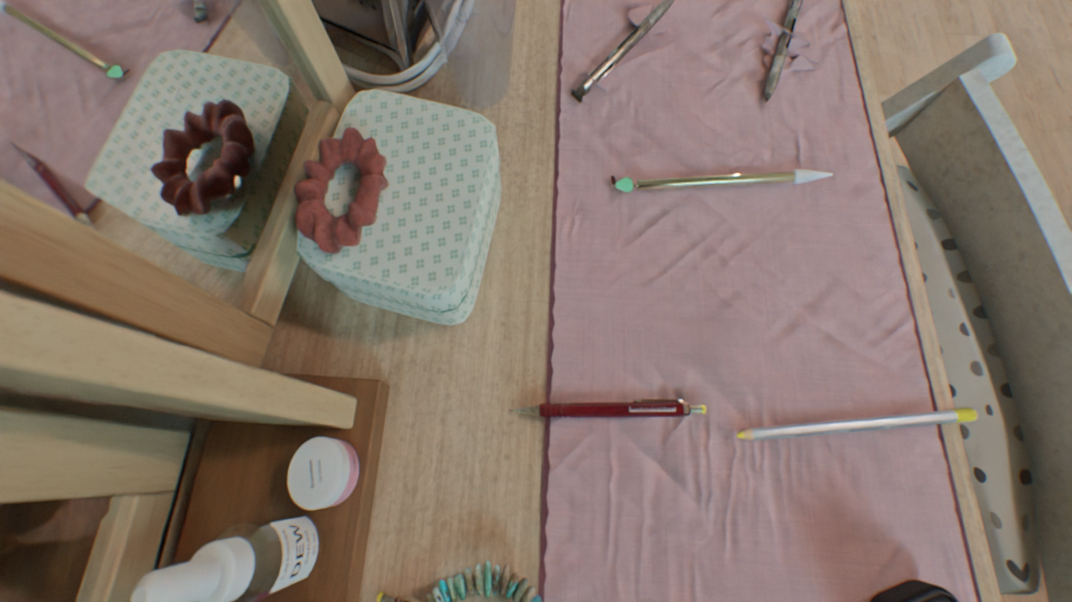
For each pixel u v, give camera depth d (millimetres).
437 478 286
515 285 327
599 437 292
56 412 232
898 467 286
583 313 319
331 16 354
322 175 270
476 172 287
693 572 268
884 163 359
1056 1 1431
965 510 279
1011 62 371
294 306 323
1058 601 318
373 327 318
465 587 252
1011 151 355
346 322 319
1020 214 349
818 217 343
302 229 259
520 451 291
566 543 274
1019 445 336
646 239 337
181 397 172
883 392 301
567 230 340
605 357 309
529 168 358
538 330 316
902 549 272
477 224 279
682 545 273
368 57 384
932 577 267
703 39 399
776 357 309
